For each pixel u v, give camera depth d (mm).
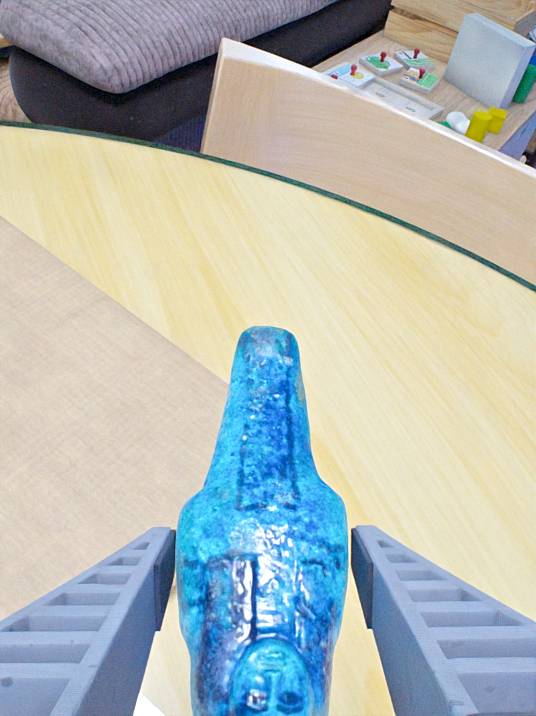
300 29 1106
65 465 271
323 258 406
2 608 230
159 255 386
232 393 138
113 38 798
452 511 295
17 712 66
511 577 277
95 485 267
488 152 491
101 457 276
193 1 898
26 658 73
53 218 396
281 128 524
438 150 508
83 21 794
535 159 1490
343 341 359
